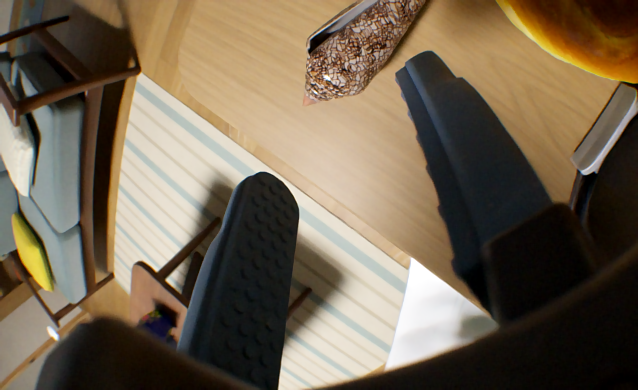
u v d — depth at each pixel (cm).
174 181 128.2
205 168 118.4
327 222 106.9
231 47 17.1
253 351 6.2
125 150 134.8
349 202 18.2
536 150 13.1
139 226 152.9
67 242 126.7
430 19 12.7
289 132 17.9
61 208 112.0
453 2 12.0
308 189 105.3
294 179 105.8
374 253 104.6
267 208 8.8
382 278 107.3
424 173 15.9
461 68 13.1
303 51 15.7
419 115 5.4
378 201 17.5
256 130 18.6
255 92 17.7
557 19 7.6
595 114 11.0
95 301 239.2
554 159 12.8
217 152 113.1
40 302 146.3
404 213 17.2
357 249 106.5
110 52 116.8
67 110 89.6
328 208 105.2
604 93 10.4
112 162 143.8
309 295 123.4
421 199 16.5
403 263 102.6
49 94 78.9
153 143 125.0
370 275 108.7
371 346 122.5
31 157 90.9
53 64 99.6
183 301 87.6
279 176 106.9
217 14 16.5
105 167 148.3
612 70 7.4
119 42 112.5
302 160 18.3
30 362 192.0
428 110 5.2
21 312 215.2
